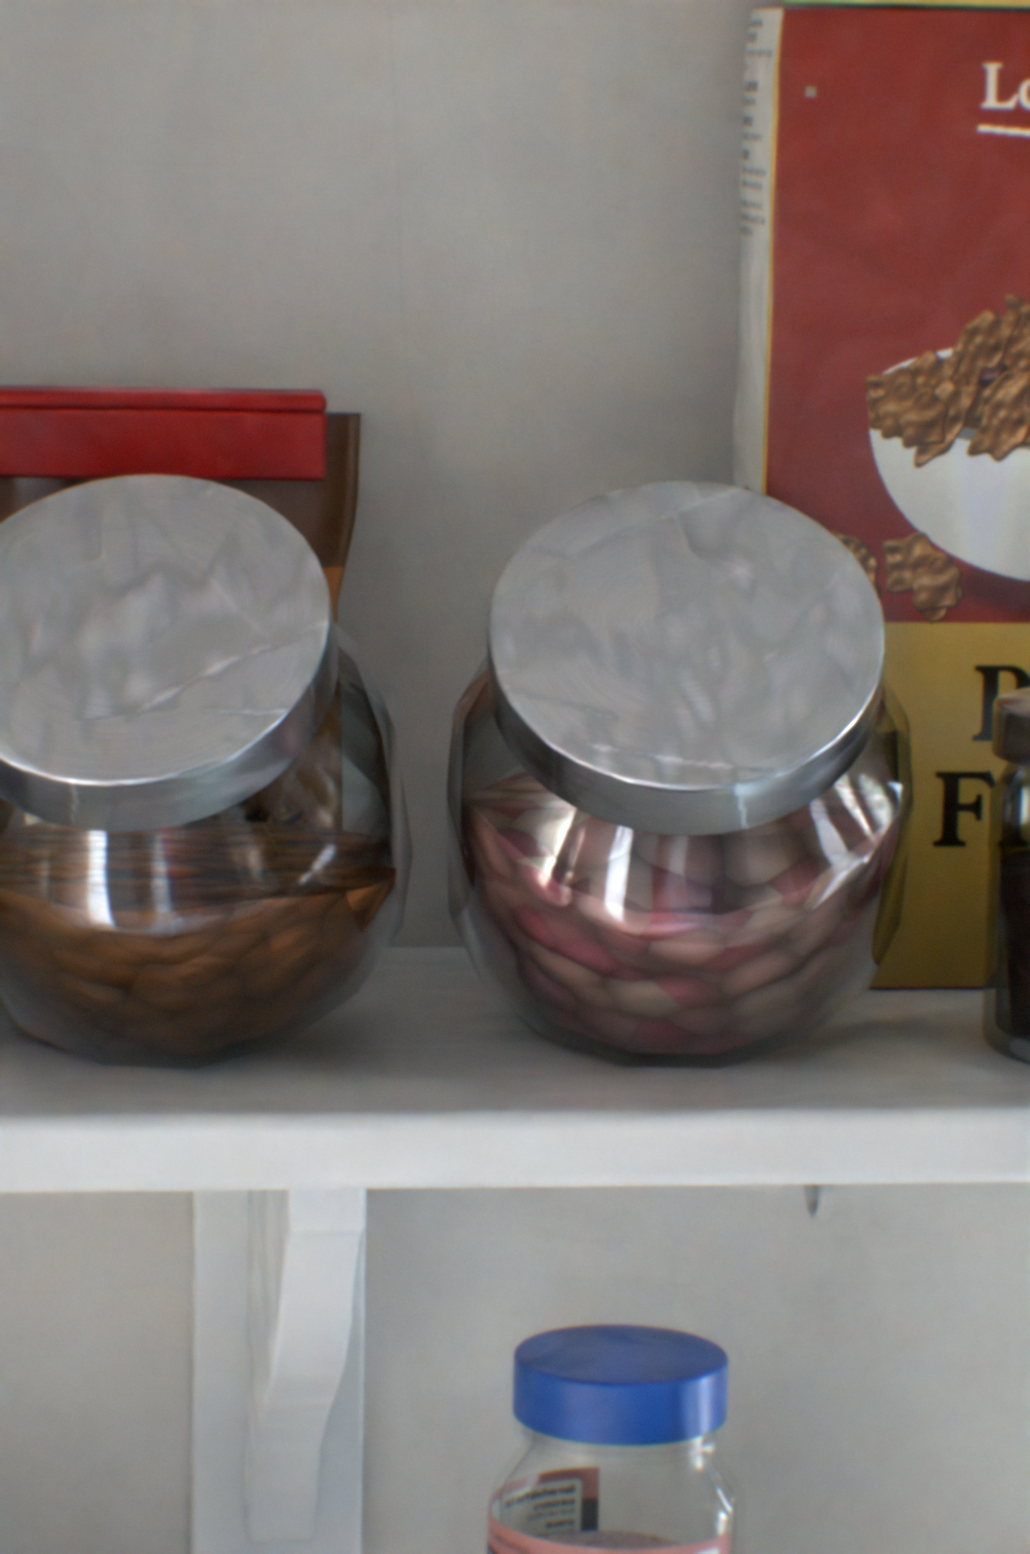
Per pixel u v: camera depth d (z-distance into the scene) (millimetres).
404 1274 1237
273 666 1015
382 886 1060
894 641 1157
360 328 1196
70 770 1000
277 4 1181
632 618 1038
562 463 1208
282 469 1158
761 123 1150
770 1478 1258
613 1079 1064
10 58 1175
